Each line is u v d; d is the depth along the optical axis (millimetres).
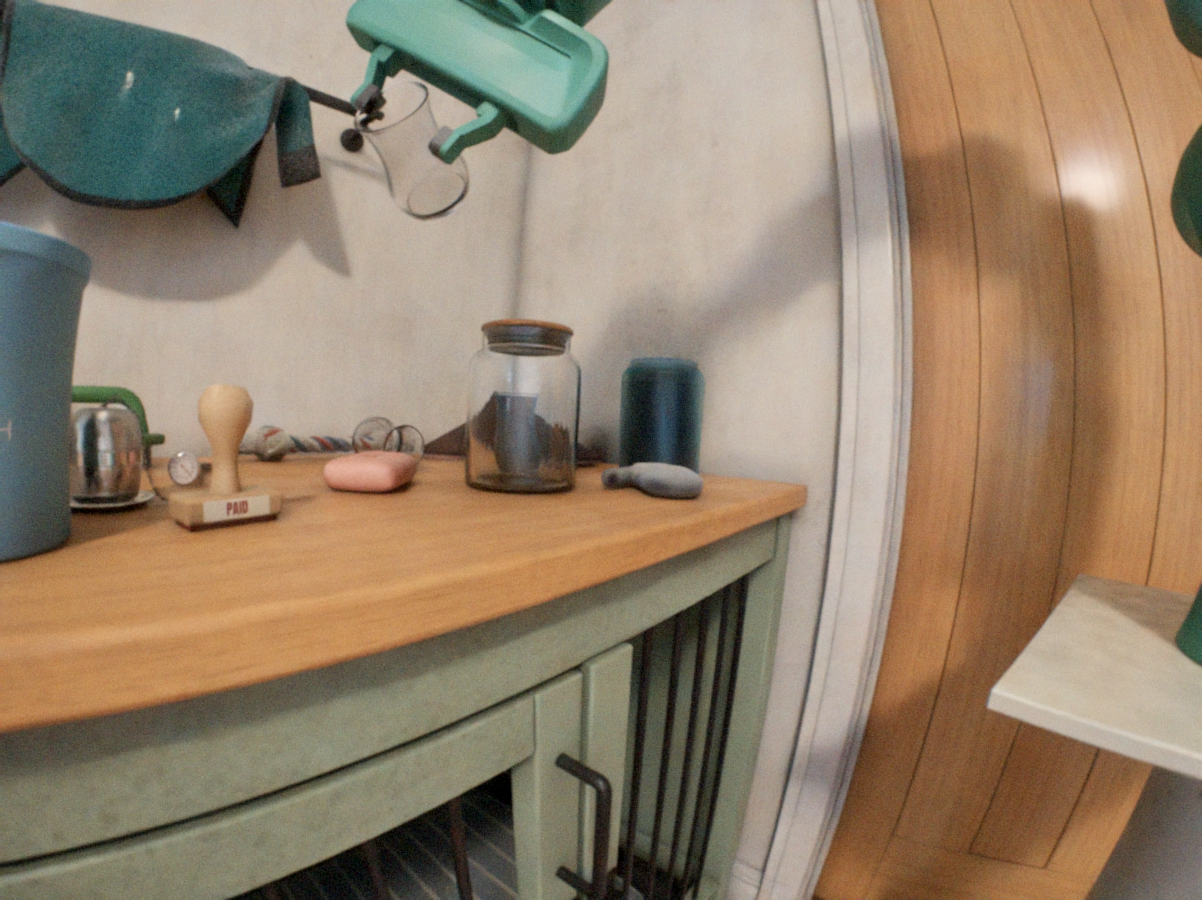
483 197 863
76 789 82
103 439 196
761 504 455
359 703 173
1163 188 345
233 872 119
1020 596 493
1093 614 260
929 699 558
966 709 525
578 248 856
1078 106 399
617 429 807
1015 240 485
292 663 134
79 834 78
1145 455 395
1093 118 389
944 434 561
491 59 249
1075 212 429
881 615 580
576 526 290
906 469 566
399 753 188
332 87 591
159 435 384
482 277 885
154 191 361
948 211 537
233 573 150
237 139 415
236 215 509
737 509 409
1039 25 404
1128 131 361
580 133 285
